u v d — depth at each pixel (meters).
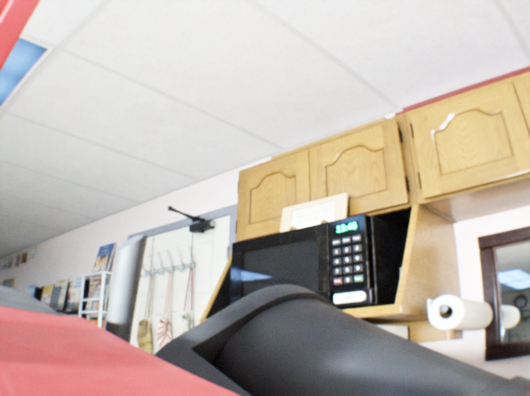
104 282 2.979
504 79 1.222
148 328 2.457
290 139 2.108
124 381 0.081
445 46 1.404
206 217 2.458
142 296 2.670
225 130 2.032
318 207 1.495
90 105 1.811
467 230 1.476
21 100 1.743
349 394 0.155
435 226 1.376
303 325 0.197
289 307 0.214
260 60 1.536
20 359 0.077
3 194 2.880
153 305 2.557
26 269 4.344
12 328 0.110
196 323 2.259
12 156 2.283
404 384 0.150
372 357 0.169
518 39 1.307
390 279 1.281
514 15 1.194
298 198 1.624
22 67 1.521
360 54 1.485
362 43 1.426
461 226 1.497
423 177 1.307
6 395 0.052
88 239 3.431
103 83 1.658
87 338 0.124
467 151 1.237
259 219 1.738
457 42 1.376
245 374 0.187
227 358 0.198
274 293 0.223
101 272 2.918
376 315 1.123
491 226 1.418
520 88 1.152
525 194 1.234
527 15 1.179
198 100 1.791
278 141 2.129
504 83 1.216
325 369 0.169
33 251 4.269
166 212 2.766
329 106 1.821
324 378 0.166
